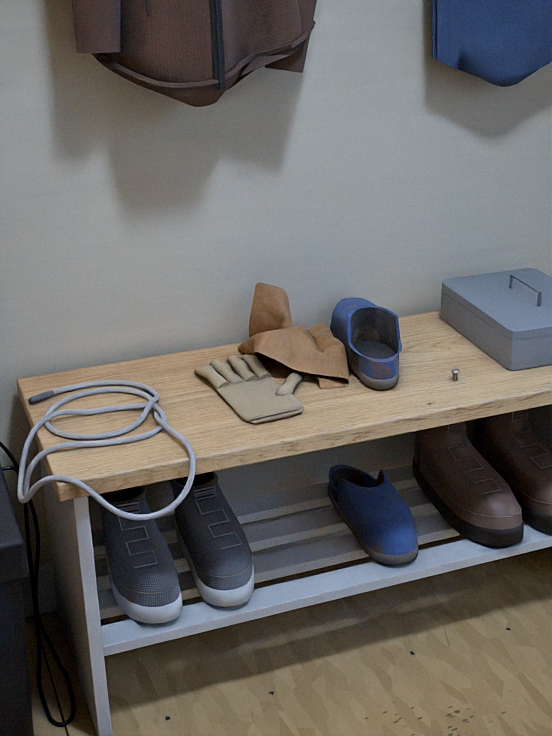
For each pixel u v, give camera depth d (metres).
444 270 1.941
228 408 1.604
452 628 1.847
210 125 1.689
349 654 1.790
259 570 1.736
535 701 1.681
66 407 1.616
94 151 1.641
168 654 1.798
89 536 1.476
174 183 1.704
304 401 1.621
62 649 1.814
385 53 1.747
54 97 1.590
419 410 1.587
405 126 1.808
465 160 1.872
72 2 1.463
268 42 1.578
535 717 1.650
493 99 1.847
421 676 1.738
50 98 1.589
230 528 1.695
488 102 1.845
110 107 1.625
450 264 1.941
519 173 1.920
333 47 1.712
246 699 1.697
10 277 1.668
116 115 1.632
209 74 1.532
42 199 1.640
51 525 1.764
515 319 1.718
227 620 1.633
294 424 1.554
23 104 1.579
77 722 1.657
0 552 1.448
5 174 1.607
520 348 1.692
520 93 1.861
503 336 1.704
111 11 1.472
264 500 1.930
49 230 1.662
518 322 1.706
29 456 1.792
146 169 1.680
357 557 1.788
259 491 1.979
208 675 1.749
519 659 1.771
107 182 1.666
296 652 1.797
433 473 1.882
